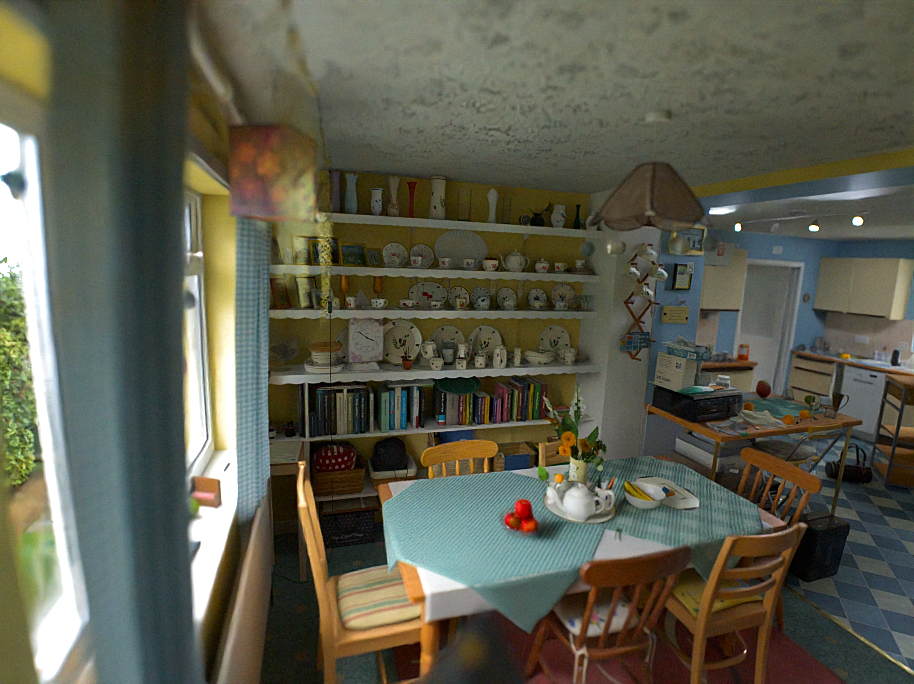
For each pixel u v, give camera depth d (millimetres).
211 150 1581
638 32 1044
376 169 2770
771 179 2360
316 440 3082
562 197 3314
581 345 3515
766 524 2009
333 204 2778
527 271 3329
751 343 6594
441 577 1603
